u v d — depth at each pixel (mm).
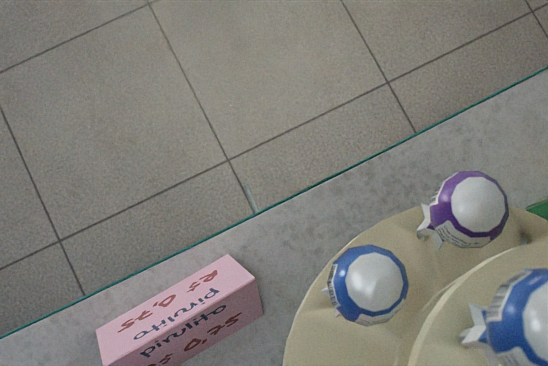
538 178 415
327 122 1534
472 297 240
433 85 1548
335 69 1558
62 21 1589
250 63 1563
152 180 1513
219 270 389
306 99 1545
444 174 416
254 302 378
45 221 1498
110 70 1564
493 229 269
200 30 1581
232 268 382
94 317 402
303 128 1532
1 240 1491
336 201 414
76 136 1535
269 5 1591
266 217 412
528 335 173
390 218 336
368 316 265
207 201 1502
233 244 409
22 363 397
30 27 1587
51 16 1592
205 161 1520
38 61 1571
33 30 1586
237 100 1547
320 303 329
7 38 1583
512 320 177
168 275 406
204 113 1542
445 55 1562
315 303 329
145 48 1574
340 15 1584
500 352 181
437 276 330
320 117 1537
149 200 1504
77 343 399
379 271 263
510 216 336
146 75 1561
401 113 1536
